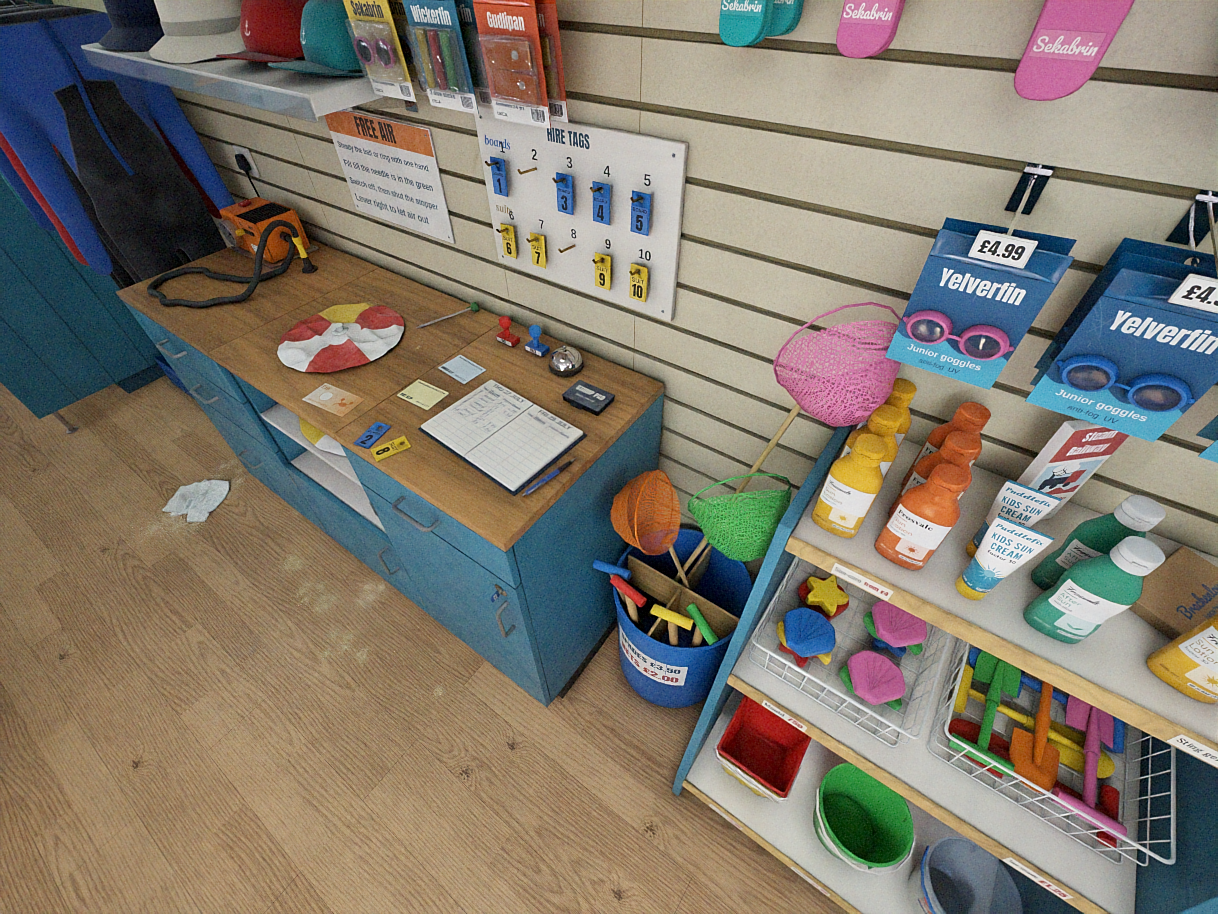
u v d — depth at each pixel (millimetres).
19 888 1354
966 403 784
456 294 1573
